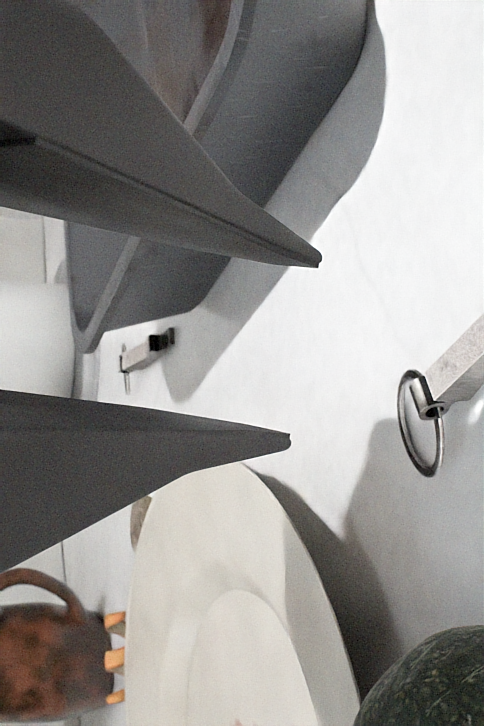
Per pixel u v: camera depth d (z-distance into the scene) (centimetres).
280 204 36.0
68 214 16.5
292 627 30.4
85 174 13.0
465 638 19.0
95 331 40.2
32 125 11.6
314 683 28.7
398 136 28.0
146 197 13.8
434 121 26.1
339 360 31.4
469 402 24.6
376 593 28.7
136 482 14.1
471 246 24.6
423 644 19.9
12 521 12.2
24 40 11.3
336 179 31.8
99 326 39.7
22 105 11.5
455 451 25.1
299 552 29.0
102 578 61.3
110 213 15.6
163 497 41.9
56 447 12.7
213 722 40.0
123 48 52.2
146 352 48.9
